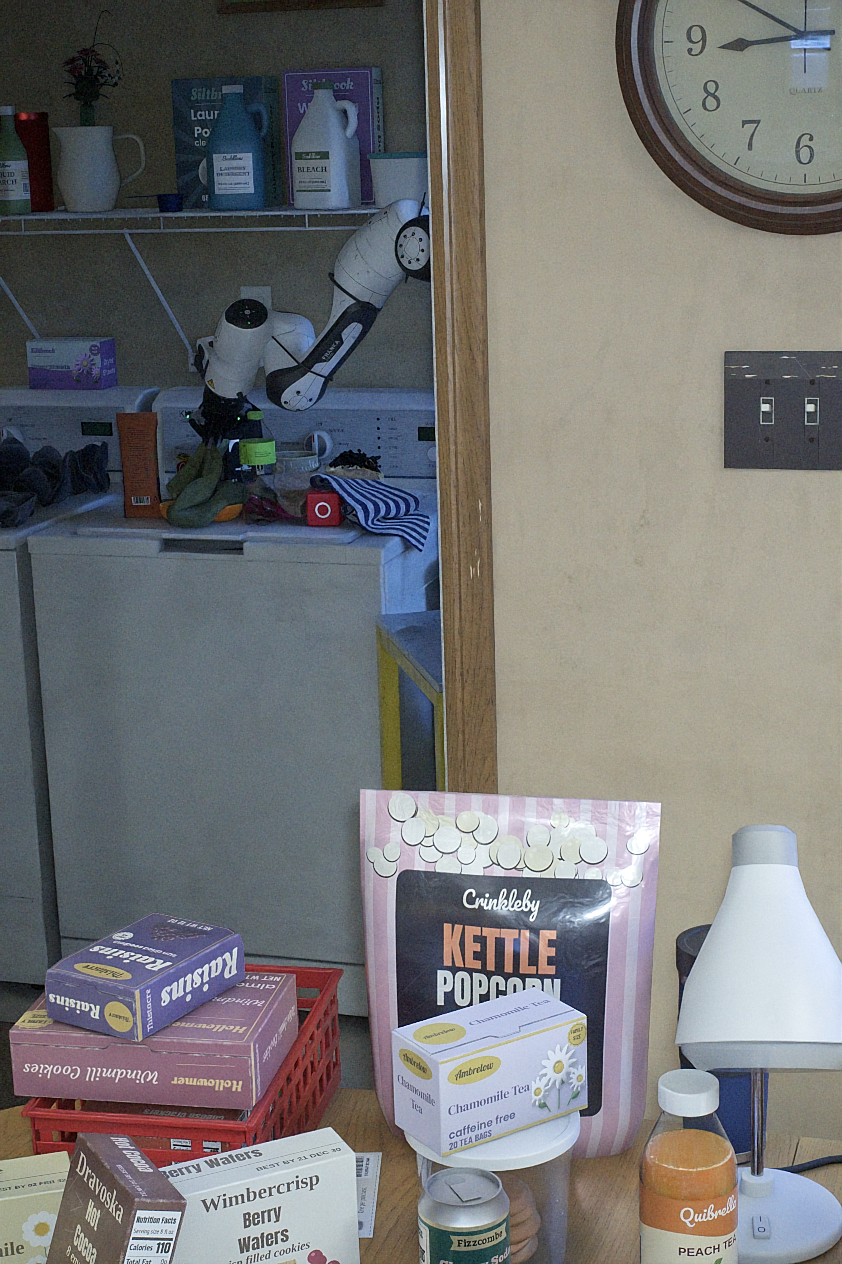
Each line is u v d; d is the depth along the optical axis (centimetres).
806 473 216.8
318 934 381.2
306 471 400.7
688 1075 153.0
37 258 455.1
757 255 212.9
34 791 391.9
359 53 423.4
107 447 418.4
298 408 356.4
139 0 434.3
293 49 427.2
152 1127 163.0
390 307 434.2
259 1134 164.7
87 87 424.4
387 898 177.8
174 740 380.3
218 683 374.9
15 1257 156.7
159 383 453.7
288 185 424.4
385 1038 179.0
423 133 423.4
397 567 367.4
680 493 221.2
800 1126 234.5
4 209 428.0
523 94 216.0
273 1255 151.8
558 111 215.4
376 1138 181.4
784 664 222.3
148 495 383.5
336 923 379.5
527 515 226.8
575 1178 173.5
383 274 342.7
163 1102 164.1
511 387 223.9
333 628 365.7
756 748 225.4
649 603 225.1
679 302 216.4
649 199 214.8
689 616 224.1
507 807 176.9
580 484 224.2
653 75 207.3
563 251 218.7
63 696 385.0
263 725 374.3
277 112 427.6
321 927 380.6
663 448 220.6
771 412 215.8
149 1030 162.7
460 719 233.5
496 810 177.1
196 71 434.4
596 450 222.8
